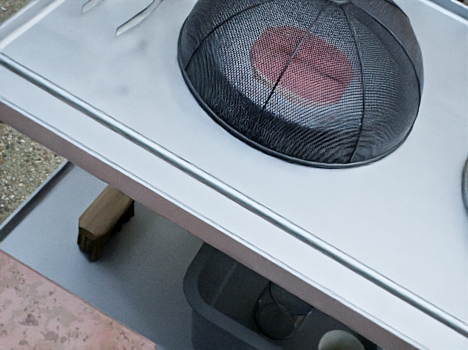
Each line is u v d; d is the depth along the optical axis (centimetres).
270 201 65.0
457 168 74.7
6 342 63.9
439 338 60.5
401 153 73.8
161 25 76.4
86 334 66.3
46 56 69.0
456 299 63.7
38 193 99.4
